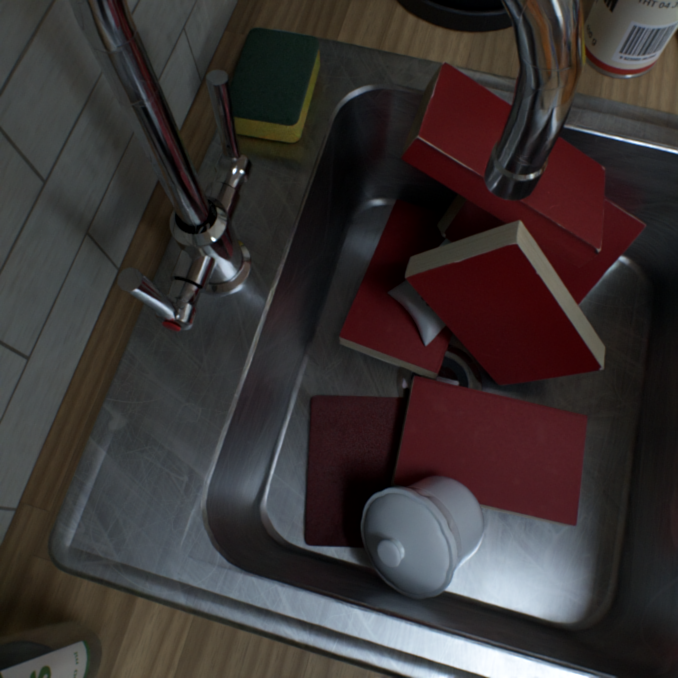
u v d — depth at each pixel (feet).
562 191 1.631
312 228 1.851
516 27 0.650
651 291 2.190
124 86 0.930
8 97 1.069
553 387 2.088
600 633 1.771
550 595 1.873
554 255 2.008
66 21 1.166
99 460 1.466
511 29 1.895
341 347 2.146
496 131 1.625
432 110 1.543
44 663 1.074
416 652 1.322
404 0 1.898
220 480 1.537
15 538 1.419
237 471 1.669
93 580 1.381
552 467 1.911
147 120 1.009
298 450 2.031
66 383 1.521
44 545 1.413
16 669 0.989
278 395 1.923
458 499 1.669
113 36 0.840
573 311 1.741
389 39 1.887
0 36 1.012
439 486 1.694
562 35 0.638
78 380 1.543
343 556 1.920
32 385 1.376
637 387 2.082
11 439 1.347
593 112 1.778
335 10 1.929
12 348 1.269
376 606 1.364
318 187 1.807
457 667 1.311
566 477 1.903
